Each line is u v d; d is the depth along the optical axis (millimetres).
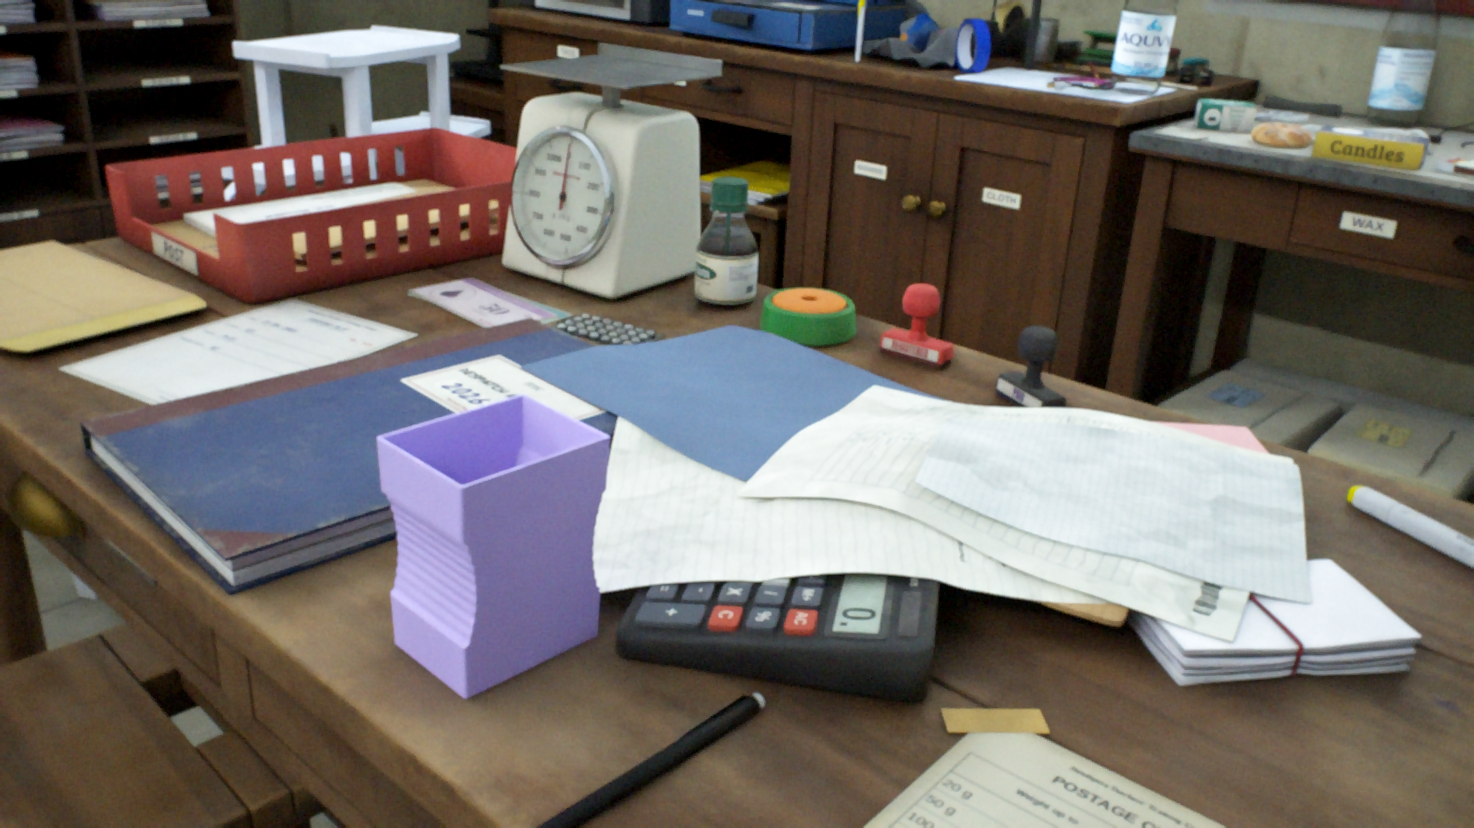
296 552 647
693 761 521
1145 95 2145
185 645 790
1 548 1126
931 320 2422
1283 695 584
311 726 684
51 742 965
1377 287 2387
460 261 1182
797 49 2555
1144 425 787
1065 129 2129
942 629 624
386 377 844
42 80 2495
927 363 973
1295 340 2520
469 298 1074
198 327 979
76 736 973
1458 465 2003
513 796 496
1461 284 1785
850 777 516
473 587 534
